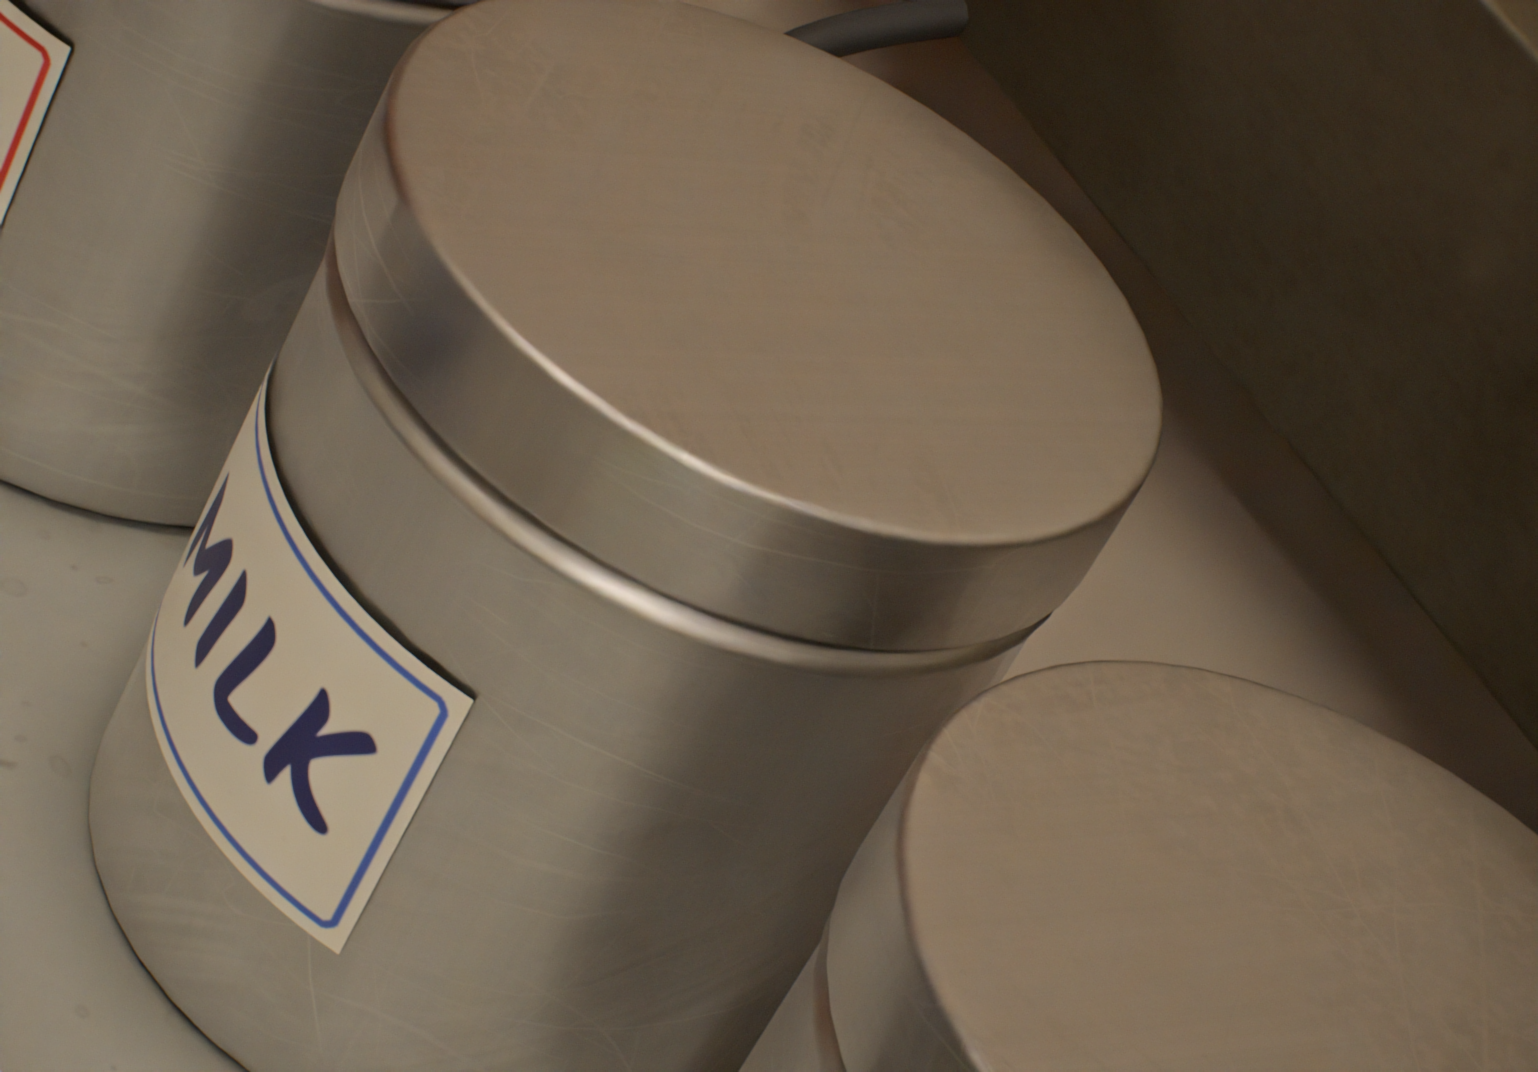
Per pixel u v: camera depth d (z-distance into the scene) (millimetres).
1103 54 527
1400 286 488
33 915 463
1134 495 431
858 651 418
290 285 503
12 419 512
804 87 465
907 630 414
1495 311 477
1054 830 377
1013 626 426
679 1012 451
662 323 414
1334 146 496
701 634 411
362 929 441
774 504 399
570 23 453
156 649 463
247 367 510
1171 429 555
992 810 375
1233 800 393
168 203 491
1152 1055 357
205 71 480
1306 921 383
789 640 414
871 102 469
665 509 401
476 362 405
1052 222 466
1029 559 416
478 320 403
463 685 421
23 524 515
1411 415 488
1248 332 508
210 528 453
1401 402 489
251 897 447
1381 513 492
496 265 409
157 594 516
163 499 521
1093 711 394
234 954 451
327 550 428
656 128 443
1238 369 510
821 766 428
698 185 438
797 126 457
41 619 503
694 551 403
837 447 410
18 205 496
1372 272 492
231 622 443
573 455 402
